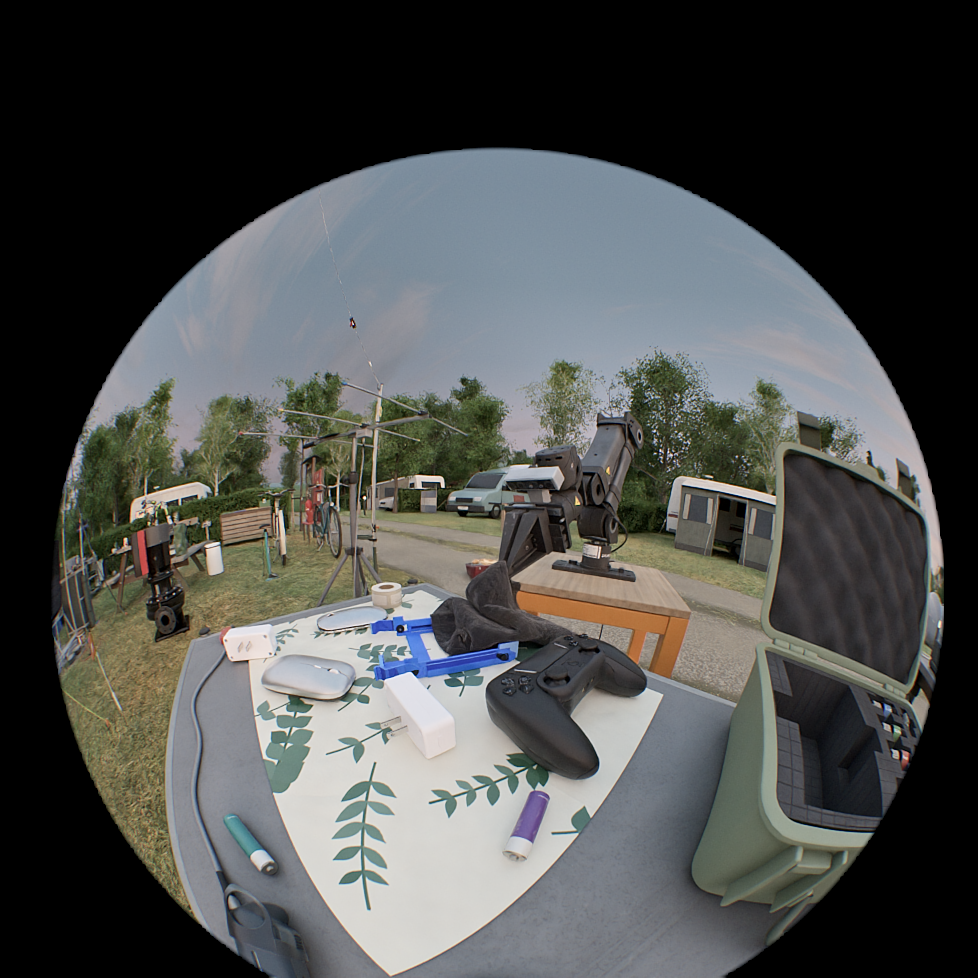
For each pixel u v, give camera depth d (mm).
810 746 115
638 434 565
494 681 216
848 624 118
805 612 163
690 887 66
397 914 65
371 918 58
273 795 115
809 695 132
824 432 8541
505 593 364
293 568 2867
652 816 128
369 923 54
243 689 205
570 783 164
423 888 85
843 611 124
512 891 88
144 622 1042
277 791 118
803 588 168
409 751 186
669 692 263
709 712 222
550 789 160
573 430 17023
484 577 358
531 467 405
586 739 166
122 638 683
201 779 90
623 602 446
